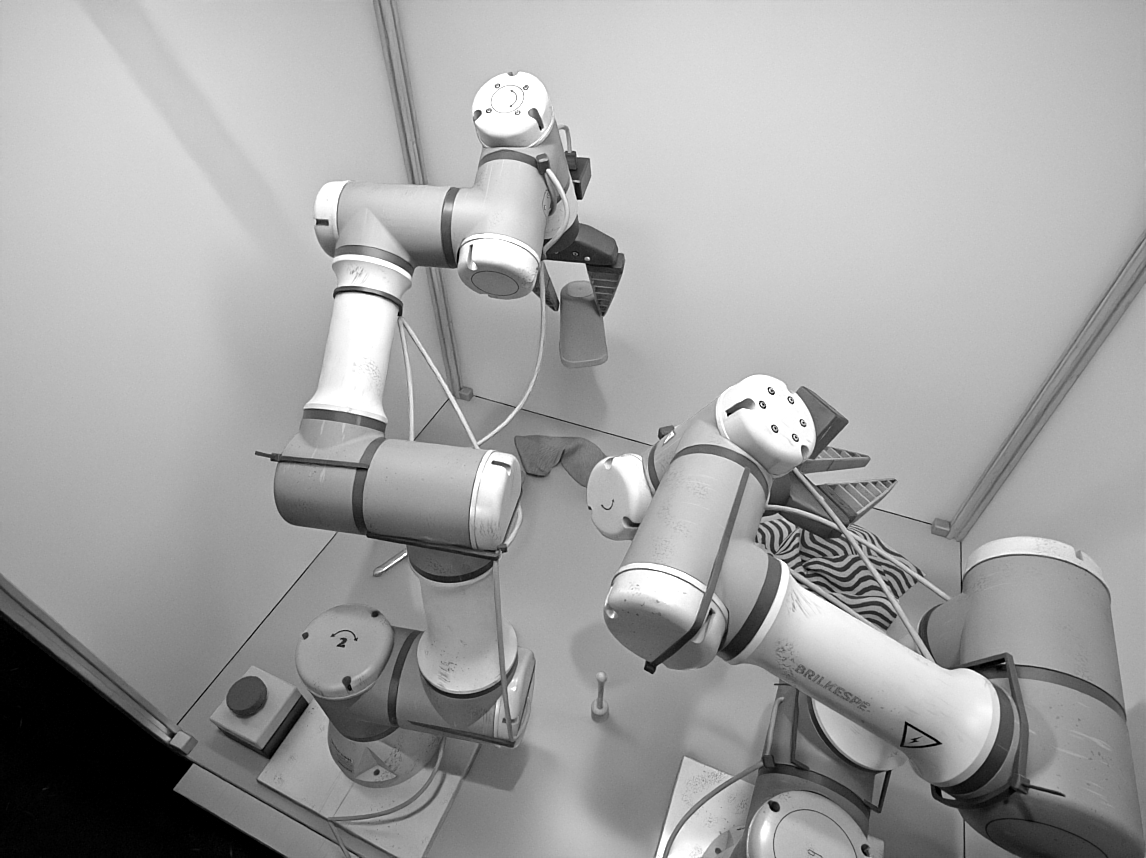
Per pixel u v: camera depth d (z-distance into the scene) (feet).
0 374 1.613
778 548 2.993
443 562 1.517
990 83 1.898
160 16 1.739
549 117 1.612
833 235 2.370
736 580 1.057
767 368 2.870
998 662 1.153
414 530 1.472
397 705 1.898
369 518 1.477
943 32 1.865
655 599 1.006
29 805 4.822
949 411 2.648
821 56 2.022
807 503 1.714
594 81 2.354
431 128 2.760
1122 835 0.949
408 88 2.654
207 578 2.434
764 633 1.043
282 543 2.781
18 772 4.992
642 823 2.206
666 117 2.335
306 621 2.793
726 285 2.682
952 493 2.910
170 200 1.901
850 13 1.923
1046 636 1.154
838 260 2.423
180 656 2.414
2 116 1.478
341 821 2.201
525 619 2.771
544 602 2.828
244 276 2.220
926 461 2.853
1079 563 1.255
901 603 2.778
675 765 2.335
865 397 2.765
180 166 1.902
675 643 1.033
